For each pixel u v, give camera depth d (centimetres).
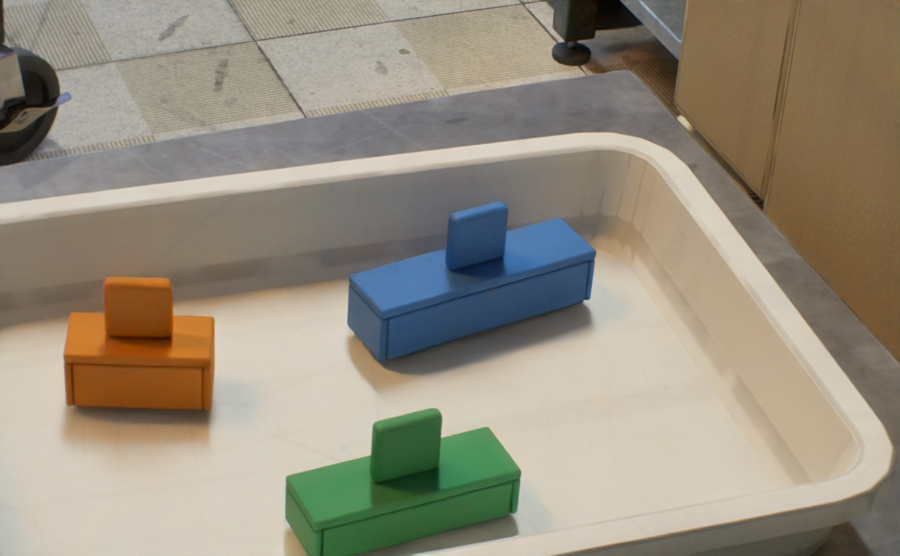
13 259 39.6
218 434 37.7
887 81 43.5
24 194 44.0
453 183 42.1
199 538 35.4
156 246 40.5
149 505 36.0
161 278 37.2
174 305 40.7
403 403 38.8
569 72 222.3
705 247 40.5
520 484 37.1
